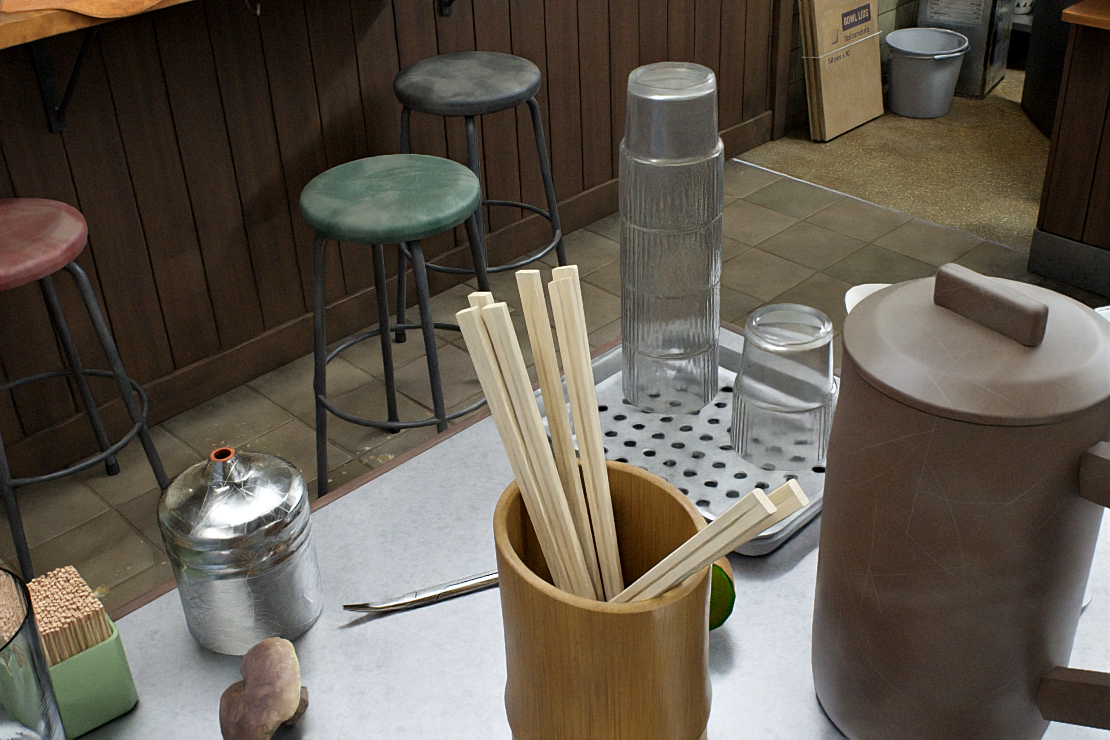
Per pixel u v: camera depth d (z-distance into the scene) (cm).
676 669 55.6
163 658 68.8
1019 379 50.0
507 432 56.3
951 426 50.2
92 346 240.8
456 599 71.9
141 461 245.3
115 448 206.1
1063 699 56.5
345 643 69.2
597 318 285.3
